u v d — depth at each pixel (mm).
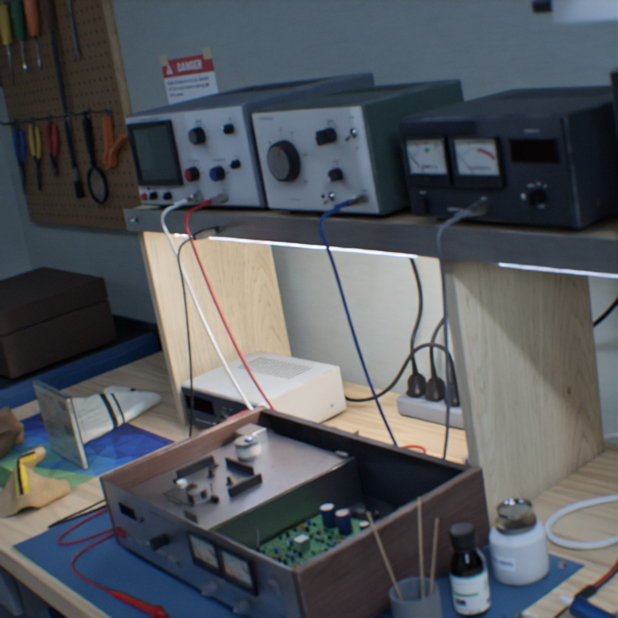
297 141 1318
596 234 1024
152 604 1227
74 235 2580
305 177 1328
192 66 1968
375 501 1362
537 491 1327
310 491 1313
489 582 1151
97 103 2249
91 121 2290
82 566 1348
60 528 1471
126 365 2188
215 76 1921
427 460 1246
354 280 1793
